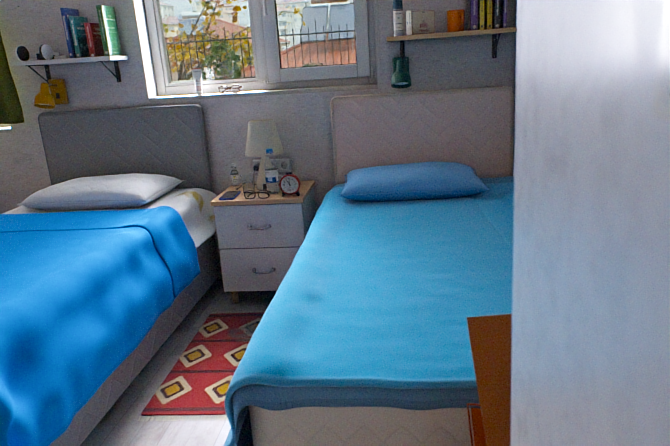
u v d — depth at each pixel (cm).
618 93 34.9
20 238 236.6
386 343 133.3
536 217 58.2
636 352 33.5
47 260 206.6
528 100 60.2
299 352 131.3
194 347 257.3
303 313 148.5
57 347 169.5
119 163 319.8
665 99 28.6
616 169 35.6
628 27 33.1
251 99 308.1
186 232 269.5
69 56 296.4
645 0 30.8
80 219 259.9
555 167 50.1
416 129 293.8
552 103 50.5
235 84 318.8
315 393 122.4
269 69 312.7
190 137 311.5
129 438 198.7
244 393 123.1
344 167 303.1
